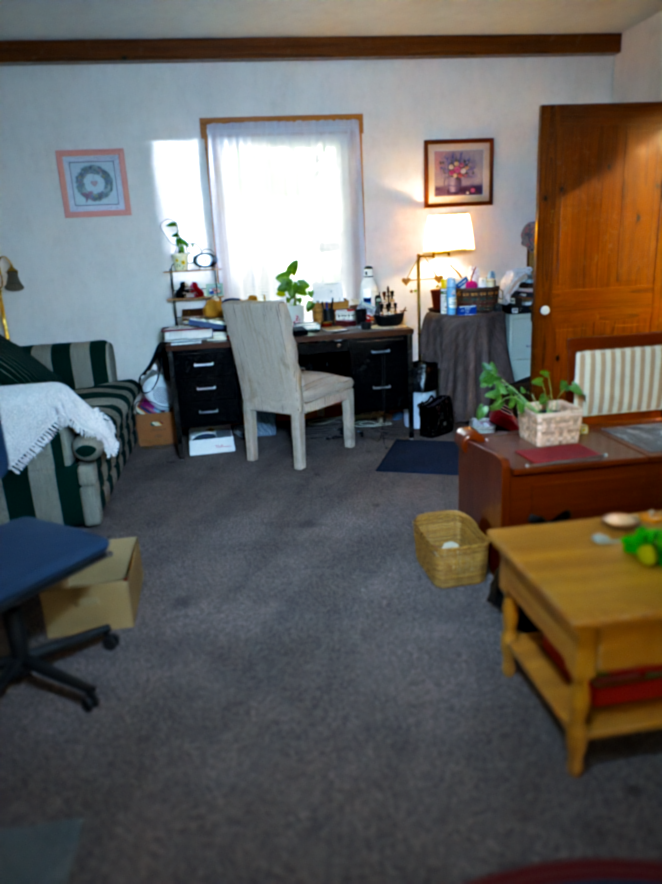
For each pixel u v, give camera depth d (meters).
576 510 2.432
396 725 1.770
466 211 4.773
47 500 3.093
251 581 2.583
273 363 3.712
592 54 4.568
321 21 3.977
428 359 4.570
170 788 1.600
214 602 2.442
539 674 1.753
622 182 4.006
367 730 1.757
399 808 1.509
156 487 3.690
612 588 1.529
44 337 4.583
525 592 1.722
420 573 2.576
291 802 1.541
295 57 4.269
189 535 3.036
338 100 4.454
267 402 3.868
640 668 1.646
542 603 1.625
